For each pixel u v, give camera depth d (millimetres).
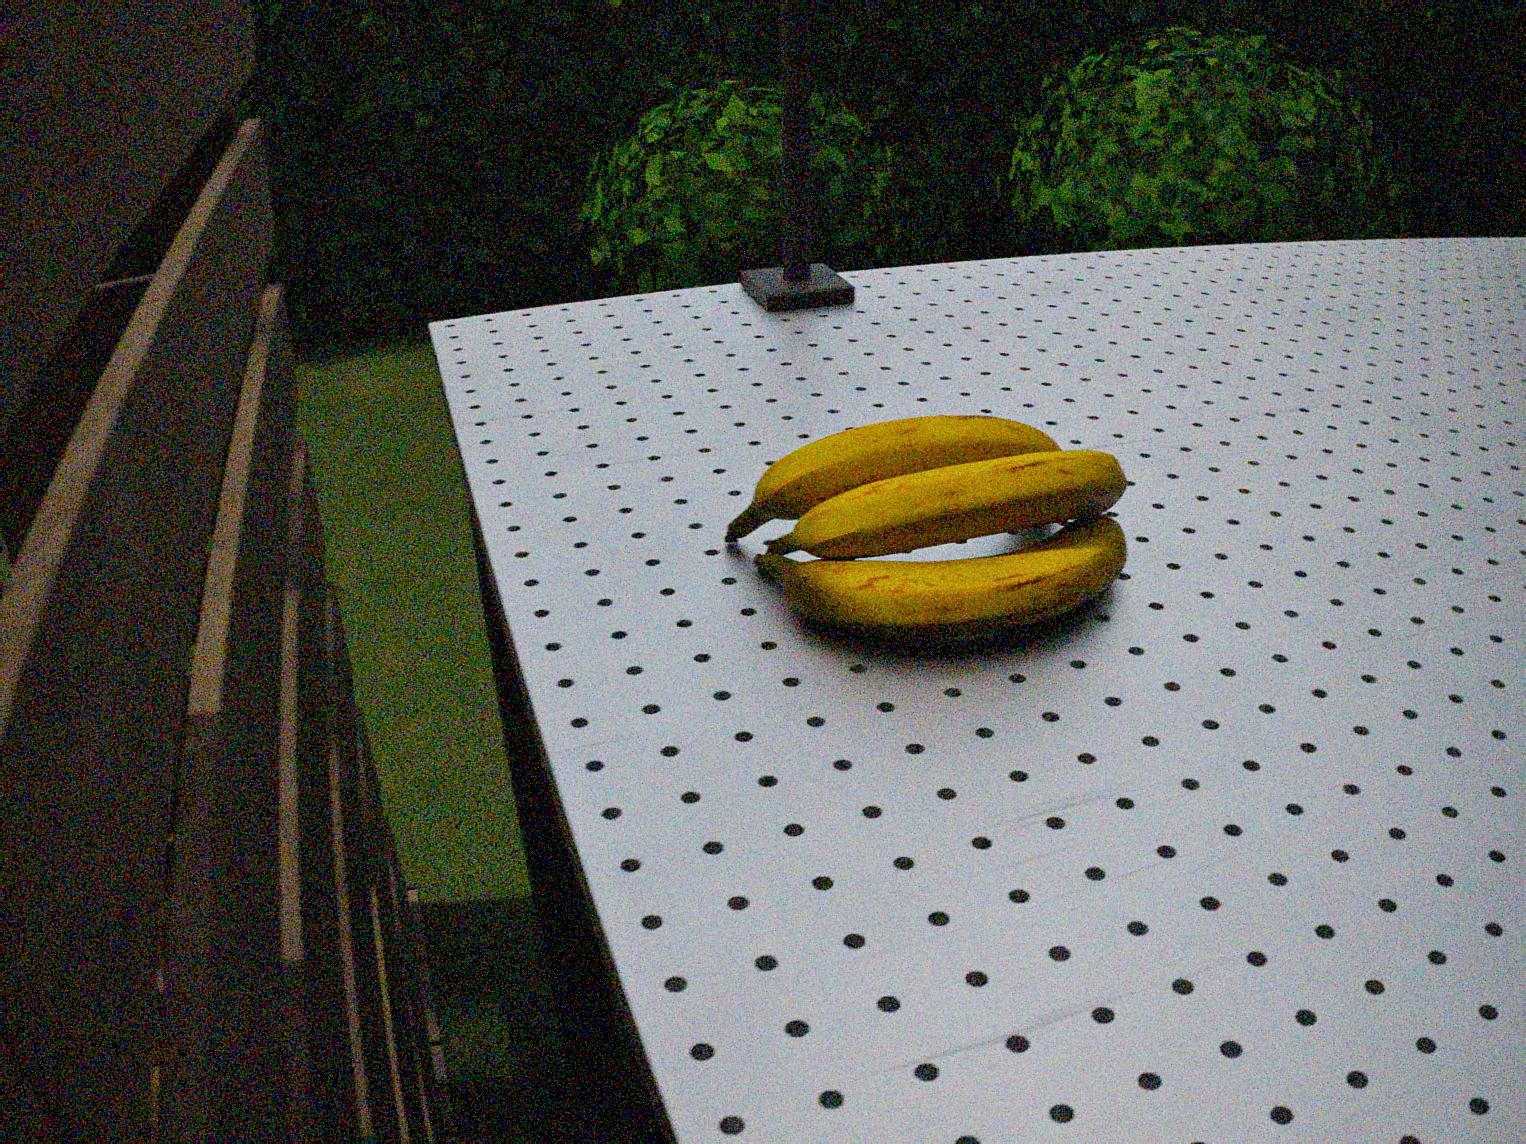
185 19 510
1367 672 451
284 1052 407
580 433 648
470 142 2897
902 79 3210
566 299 3186
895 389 696
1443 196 3917
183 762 412
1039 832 381
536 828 965
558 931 1023
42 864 212
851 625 466
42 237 270
